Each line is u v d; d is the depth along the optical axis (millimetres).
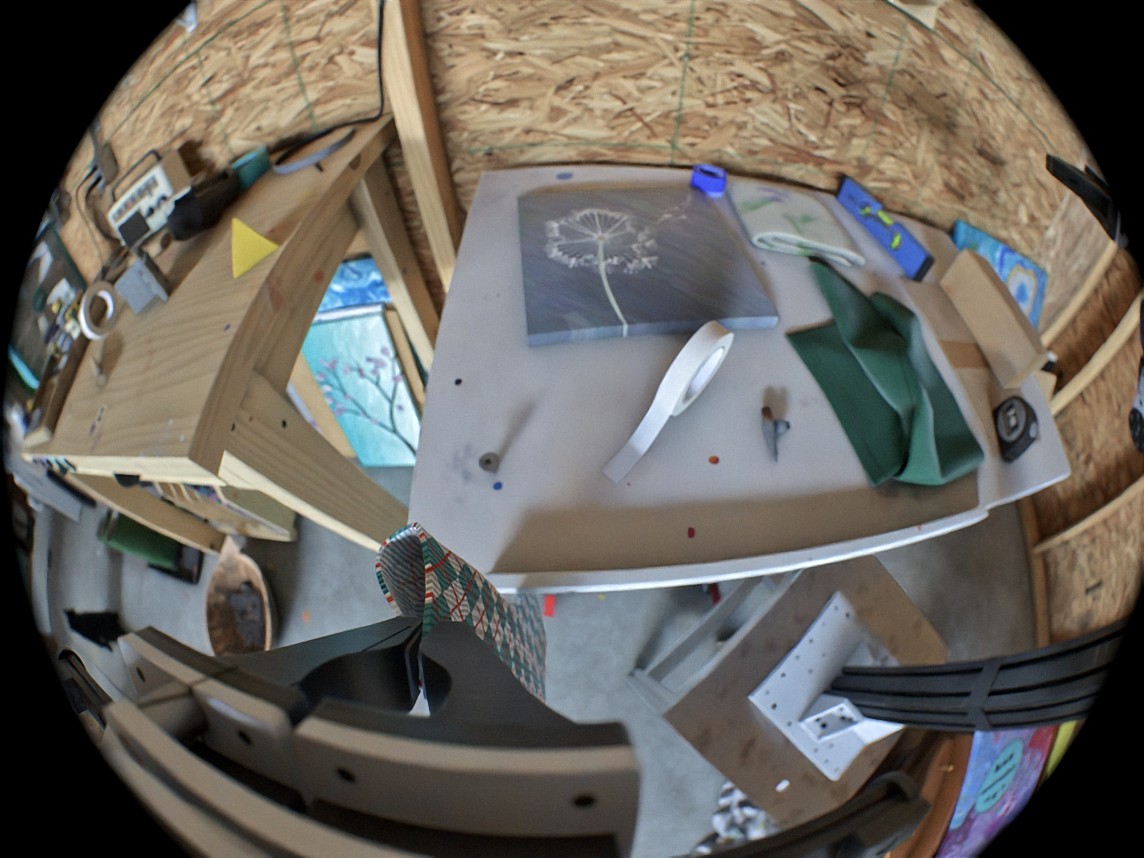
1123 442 400
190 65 189
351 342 818
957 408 340
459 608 129
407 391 941
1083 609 501
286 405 345
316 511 395
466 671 72
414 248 723
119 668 616
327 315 781
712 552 281
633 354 364
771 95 447
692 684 494
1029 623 781
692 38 376
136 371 220
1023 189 396
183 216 276
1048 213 401
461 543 283
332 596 952
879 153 495
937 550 997
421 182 514
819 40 329
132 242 360
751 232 447
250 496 807
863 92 392
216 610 820
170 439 186
